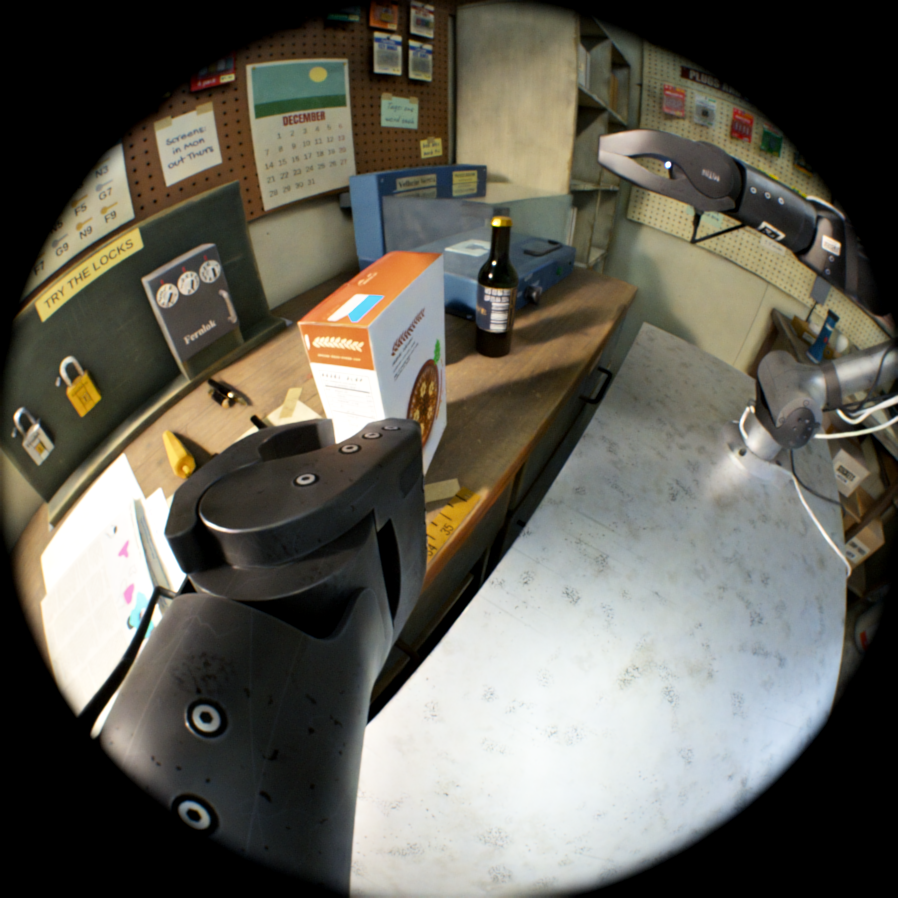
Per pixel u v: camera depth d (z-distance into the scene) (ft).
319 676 0.200
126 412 1.303
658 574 0.841
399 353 0.715
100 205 0.681
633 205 3.515
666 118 2.260
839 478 2.438
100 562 0.830
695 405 1.324
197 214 1.141
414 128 2.011
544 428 1.396
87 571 0.788
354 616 0.265
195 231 1.192
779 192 0.430
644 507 0.990
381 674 1.212
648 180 0.631
